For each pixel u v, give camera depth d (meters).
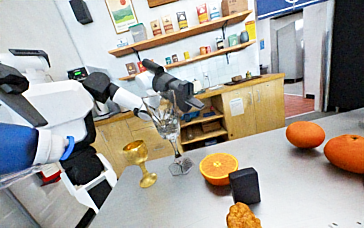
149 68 0.460
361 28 1.517
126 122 1.479
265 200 0.186
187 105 0.452
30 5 1.287
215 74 1.907
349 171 0.194
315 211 0.158
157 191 0.255
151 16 1.678
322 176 0.198
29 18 1.244
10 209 0.815
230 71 1.902
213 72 1.898
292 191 0.188
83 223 1.233
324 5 1.737
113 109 1.783
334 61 1.855
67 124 0.508
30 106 0.175
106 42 1.746
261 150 0.291
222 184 0.213
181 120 1.749
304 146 0.244
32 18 1.272
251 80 1.468
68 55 1.594
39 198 0.967
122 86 1.912
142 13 1.666
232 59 1.855
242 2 1.494
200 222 0.180
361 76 1.623
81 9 1.543
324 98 2.072
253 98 1.448
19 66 0.436
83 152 0.583
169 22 1.563
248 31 1.763
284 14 4.519
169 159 0.353
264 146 0.301
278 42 4.836
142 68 1.709
